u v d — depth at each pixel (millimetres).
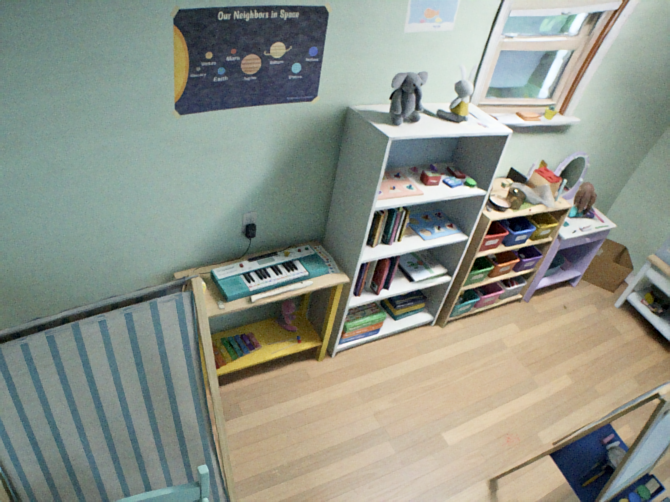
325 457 2508
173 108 1719
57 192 1803
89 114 1611
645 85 2510
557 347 3031
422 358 2911
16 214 1797
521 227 2724
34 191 1757
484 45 1913
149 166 1878
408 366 2871
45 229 1905
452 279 2751
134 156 1818
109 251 2122
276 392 2730
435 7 1697
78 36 1375
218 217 2212
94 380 1783
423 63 1902
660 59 2397
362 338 2883
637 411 2739
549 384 2838
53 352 1670
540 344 3036
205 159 1950
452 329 3065
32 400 1724
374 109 1950
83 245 2042
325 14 1597
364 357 2896
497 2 1765
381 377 2815
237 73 1691
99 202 1915
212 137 1880
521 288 3152
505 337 3053
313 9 1568
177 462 2089
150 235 2144
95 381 1786
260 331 2770
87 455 1922
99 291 2270
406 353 2928
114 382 1820
